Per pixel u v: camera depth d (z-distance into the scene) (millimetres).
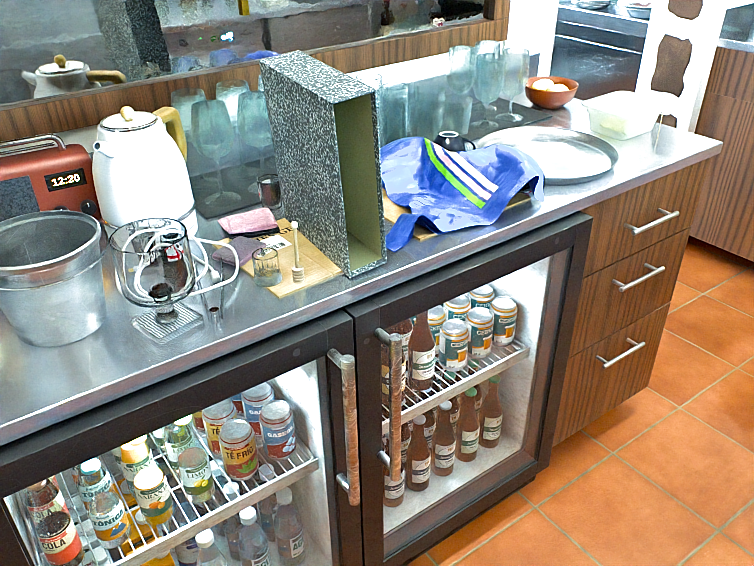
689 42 2546
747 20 2568
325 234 1142
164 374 954
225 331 1004
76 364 945
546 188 1414
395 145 1453
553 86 1828
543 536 1738
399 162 1421
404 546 1530
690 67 2577
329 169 1028
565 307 1477
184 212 1213
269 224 1245
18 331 970
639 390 2037
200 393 976
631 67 2909
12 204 1179
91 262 957
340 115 1090
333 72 1038
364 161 1077
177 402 958
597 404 1904
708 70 2567
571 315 1508
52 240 1040
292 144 1120
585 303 1612
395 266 1155
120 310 1056
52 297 927
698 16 2489
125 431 927
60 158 1197
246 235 1232
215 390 990
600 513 1795
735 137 2579
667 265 1778
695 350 2373
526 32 1918
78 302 959
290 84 1035
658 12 2610
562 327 1508
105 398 914
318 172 1069
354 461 1167
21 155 1204
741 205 2647
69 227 1032
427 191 1394
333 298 1084
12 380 918
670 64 2627
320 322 1086
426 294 1178
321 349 1083
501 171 1328
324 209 1105
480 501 1645
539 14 1917
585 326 1662
